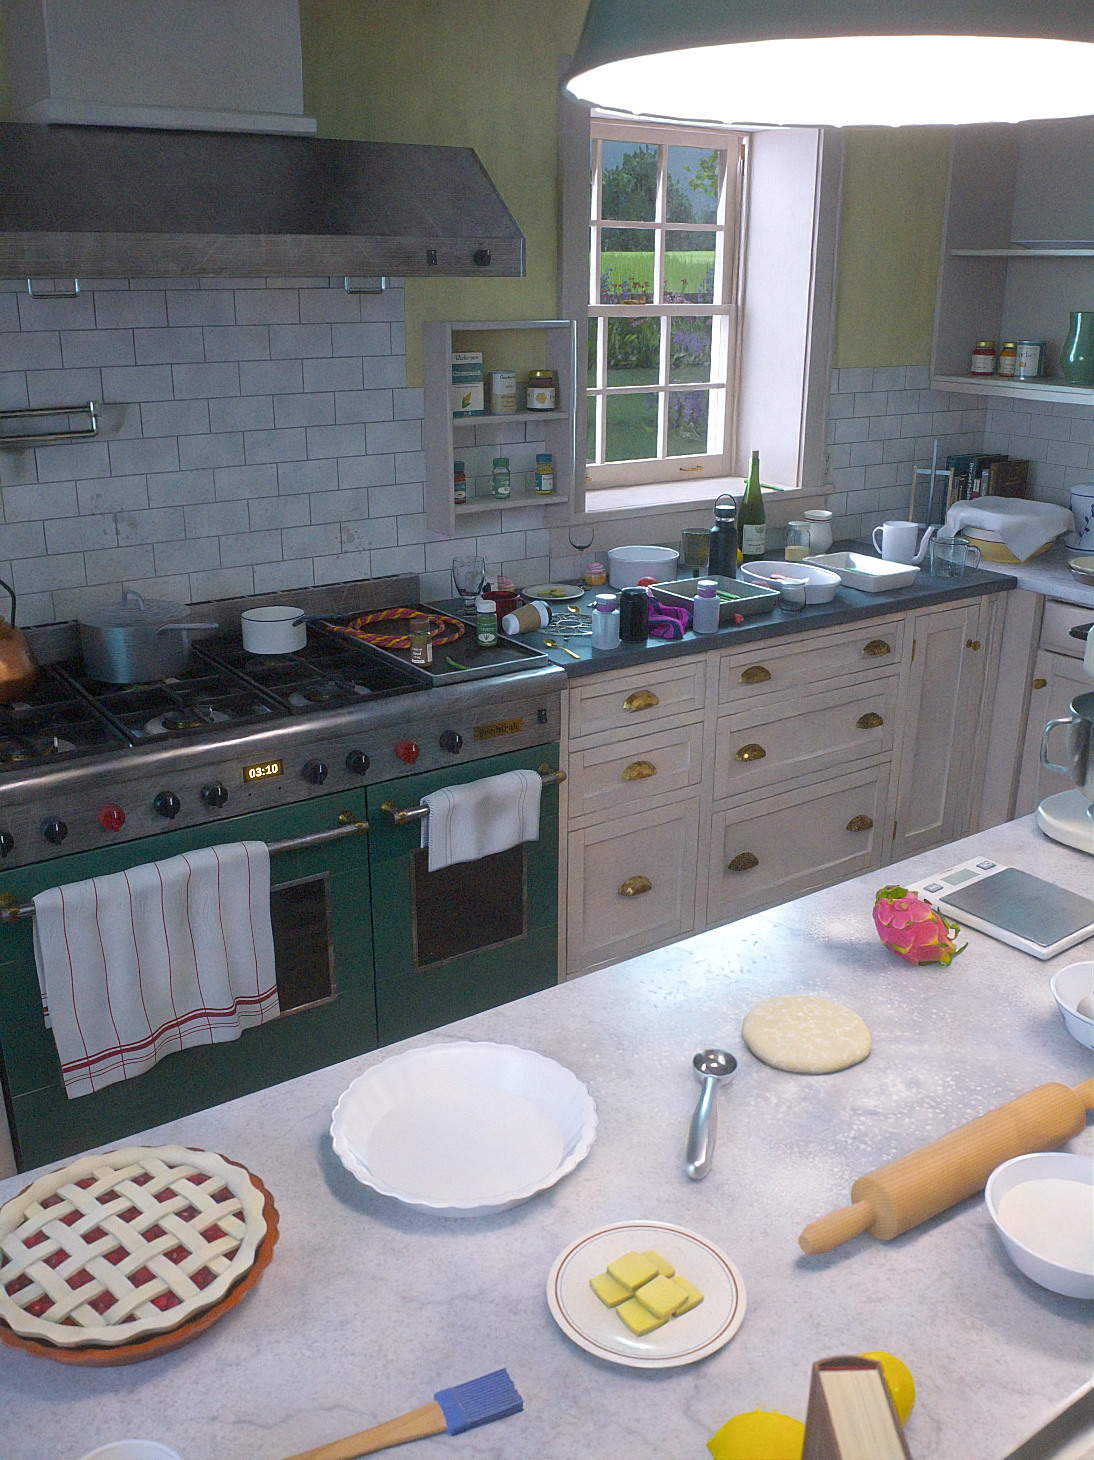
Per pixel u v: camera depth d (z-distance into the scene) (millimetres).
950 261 3950
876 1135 1229
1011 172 3996
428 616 3032
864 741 3426
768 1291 1036
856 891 1723
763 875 3352
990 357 4021
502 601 2938
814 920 1645
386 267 2397
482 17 2880
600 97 748
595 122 3430
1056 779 3618
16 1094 2274
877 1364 646
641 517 3542
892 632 3360
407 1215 1121
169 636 2566
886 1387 632
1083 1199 1083
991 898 1652
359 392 2975
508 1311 1016
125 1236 1023
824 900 1698
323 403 2932
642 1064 1342
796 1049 1331
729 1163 1190
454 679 2604
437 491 3102
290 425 2902
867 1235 1098
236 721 2351
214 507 2855
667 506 3565
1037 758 3657
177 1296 973
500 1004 2887
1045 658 3572
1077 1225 1052
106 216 2114
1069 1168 1106
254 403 2839
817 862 3467
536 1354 974
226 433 2823
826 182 3579
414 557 3185
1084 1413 903
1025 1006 1448
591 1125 1185
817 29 524
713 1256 1056
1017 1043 1377
